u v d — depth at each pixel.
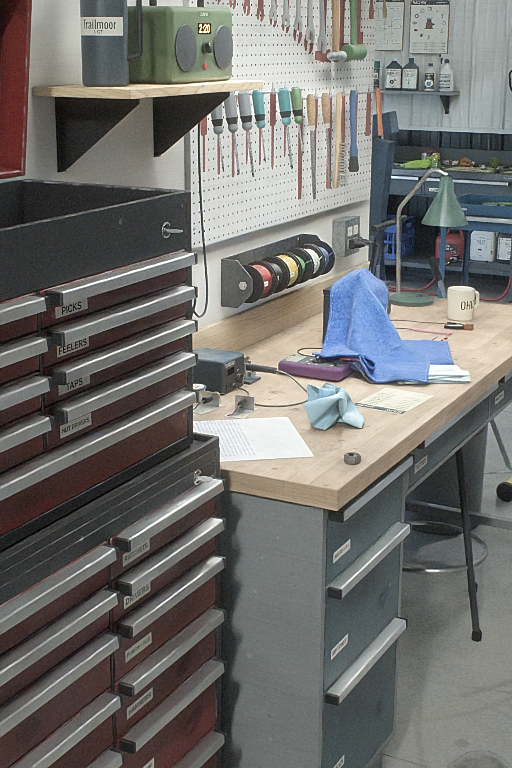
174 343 2.223
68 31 2.564
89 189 2.284
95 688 2.071
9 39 2.299
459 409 2.992
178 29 2.567
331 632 2.525
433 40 8.666
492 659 3.555
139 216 2.065
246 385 3.057
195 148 3.044
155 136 2.907
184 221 2.198
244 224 3.325
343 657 2.606
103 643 2.039
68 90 2.440
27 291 1.823
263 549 2.488
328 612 2.495
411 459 2.745
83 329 1.916
